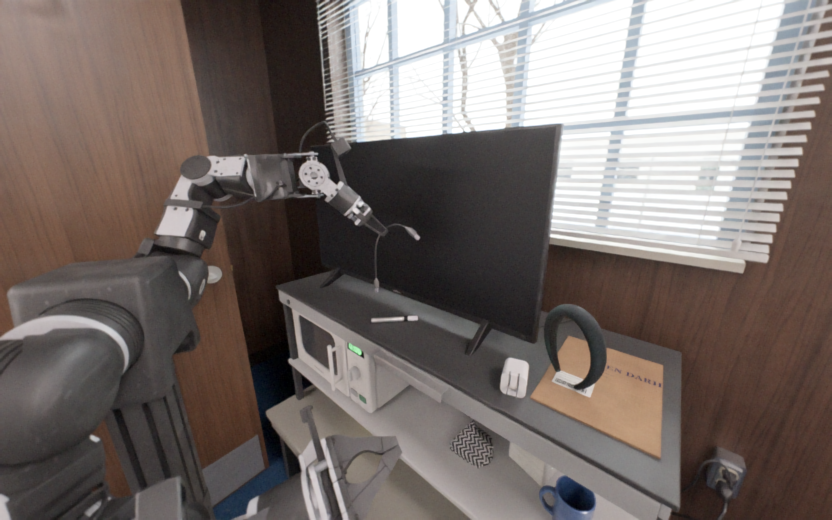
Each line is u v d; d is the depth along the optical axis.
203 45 1.604
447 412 0.986
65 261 0.795
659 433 0.508
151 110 0.874
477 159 0.696
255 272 2.025
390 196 0.913
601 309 0.889
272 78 1.839
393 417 0.964
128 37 0.814
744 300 0.685
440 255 0.832
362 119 1.605
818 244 0.599
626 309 0.846
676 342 0.786
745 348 0.701
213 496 1.212
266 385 1.935
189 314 0.463
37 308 0.320
